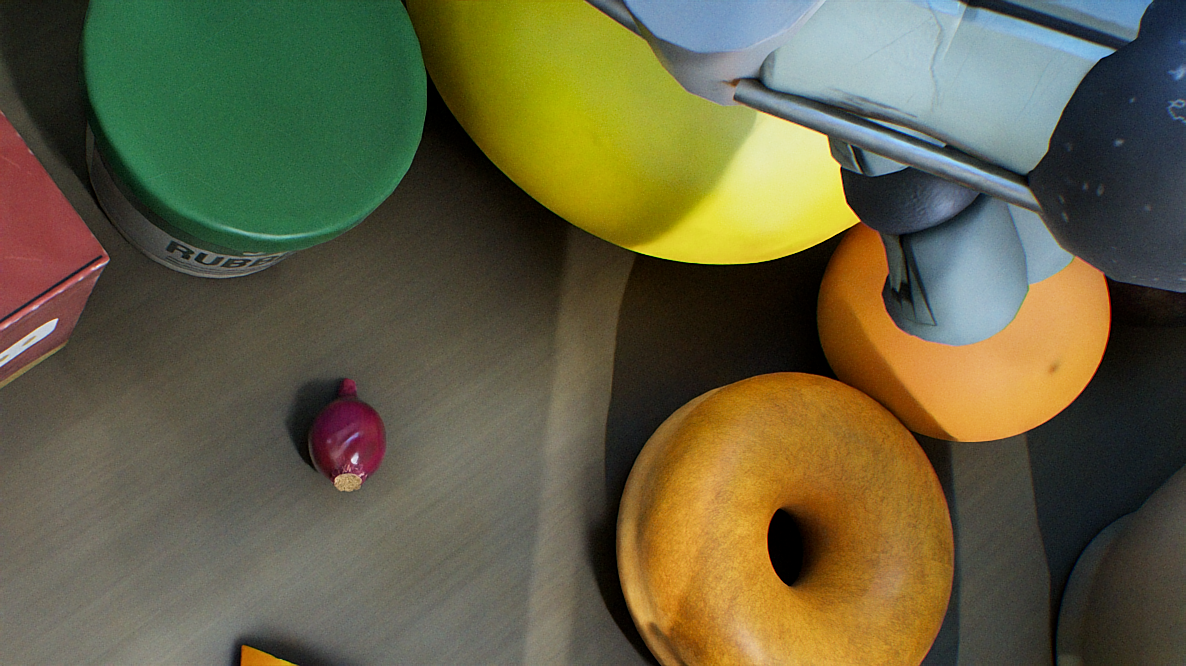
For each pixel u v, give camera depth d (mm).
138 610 316
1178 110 83
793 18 93
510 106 298
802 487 343
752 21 94
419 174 352
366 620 335
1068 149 89
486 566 347
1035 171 93
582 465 360
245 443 329
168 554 320
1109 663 365
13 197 242
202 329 328
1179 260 88
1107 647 367
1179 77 83
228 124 276
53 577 310
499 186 360
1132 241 89
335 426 318
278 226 275
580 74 281
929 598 344
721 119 281
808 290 391
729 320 380
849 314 353
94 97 265
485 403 352
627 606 347
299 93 282
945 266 133
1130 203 87
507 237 359
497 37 288
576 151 295
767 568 332
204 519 323
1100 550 403
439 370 348
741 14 94
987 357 328
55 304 255
